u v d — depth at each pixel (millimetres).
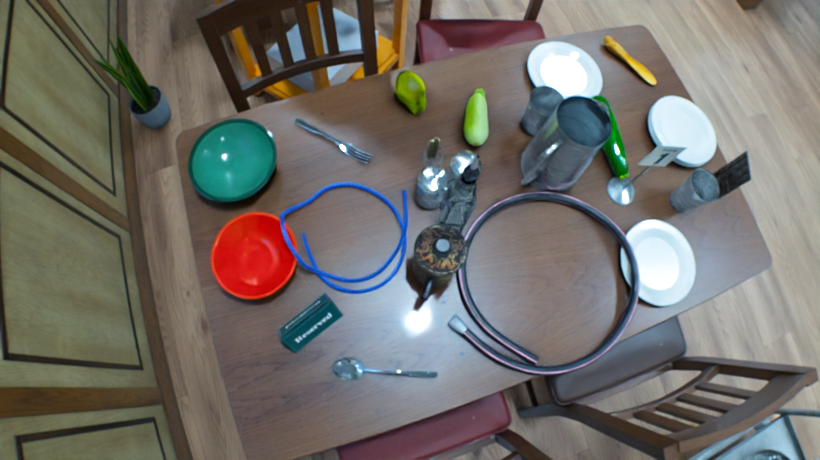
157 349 1446
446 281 835
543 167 842
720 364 945
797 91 1985
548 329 834
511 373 809
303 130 933
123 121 1669
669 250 882
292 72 1148
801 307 1635
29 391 762
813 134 1908
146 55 1862
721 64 1991
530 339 828
